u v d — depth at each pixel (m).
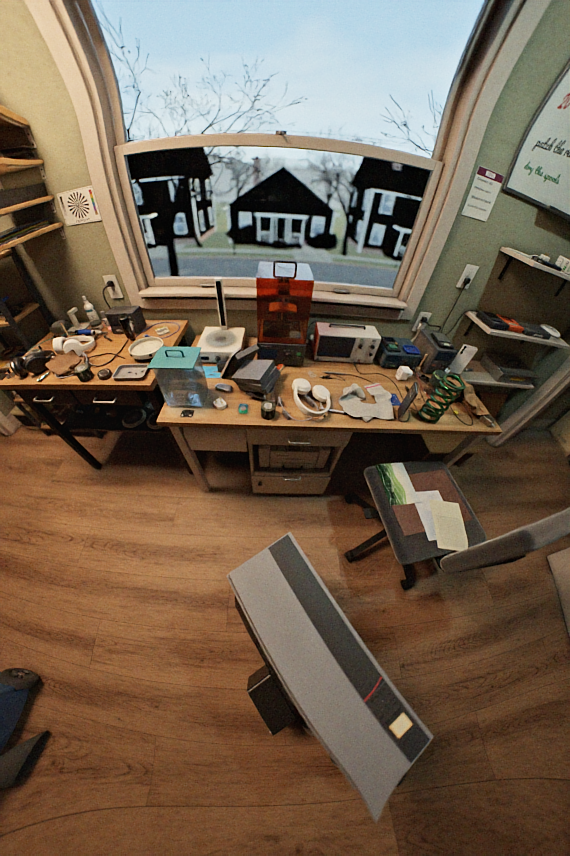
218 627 1.002
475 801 0.578
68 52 0.442
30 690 0.693
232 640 0.972
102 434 1.687
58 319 1.174
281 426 0.878
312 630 0.535
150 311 1.177
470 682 0.839
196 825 0.530
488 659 0.897
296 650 0.507
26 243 0.850
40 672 0.751
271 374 0.915
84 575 1.082
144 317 1.201
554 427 1.879
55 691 0.717
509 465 1.685
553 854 0.553
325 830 0.536
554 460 1.733
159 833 0.521
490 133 0.577
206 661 0.910
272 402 0.880
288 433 0.936
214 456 1.622
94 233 0.876
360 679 0.472
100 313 1.168
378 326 1.255
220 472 1.544
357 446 1.743
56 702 0.689
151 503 1.374
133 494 1.402
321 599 0.582
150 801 0.551
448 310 1.166
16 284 0.989
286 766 0.656
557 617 0.973
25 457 1.501
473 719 0.727
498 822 0.563
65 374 0.858
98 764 0.590
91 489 1.398
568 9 0.431
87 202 0.777
